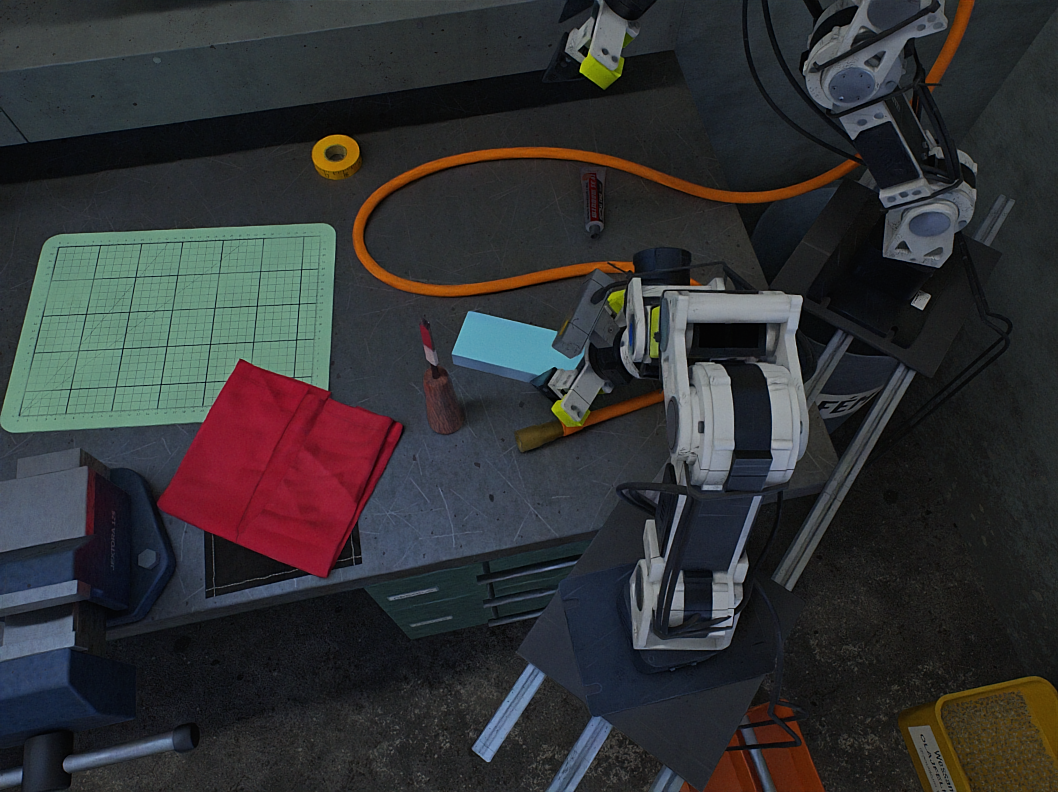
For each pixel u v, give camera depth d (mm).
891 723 1570
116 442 854
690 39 1143
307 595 810
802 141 1404
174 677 1604
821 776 1529
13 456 847
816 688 1597
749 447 453
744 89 1257
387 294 937
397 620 1241
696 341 506
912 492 1778
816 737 1559
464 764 1535
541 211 991
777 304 482
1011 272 1439
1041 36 1283
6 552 687
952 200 769
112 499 761
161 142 1037
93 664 651
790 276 918
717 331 614
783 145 1403
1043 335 1392
